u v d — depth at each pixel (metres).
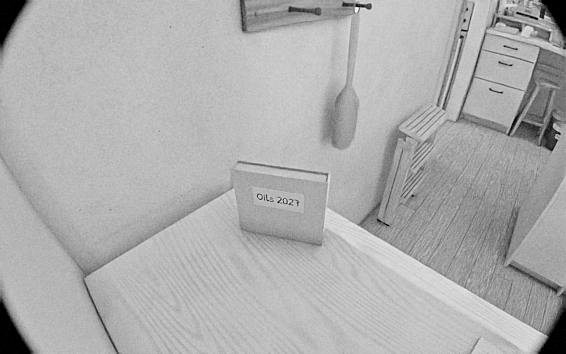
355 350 0.330
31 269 0.218
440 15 1.230
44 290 0.221
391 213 1.525
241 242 0.476
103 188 0.435
